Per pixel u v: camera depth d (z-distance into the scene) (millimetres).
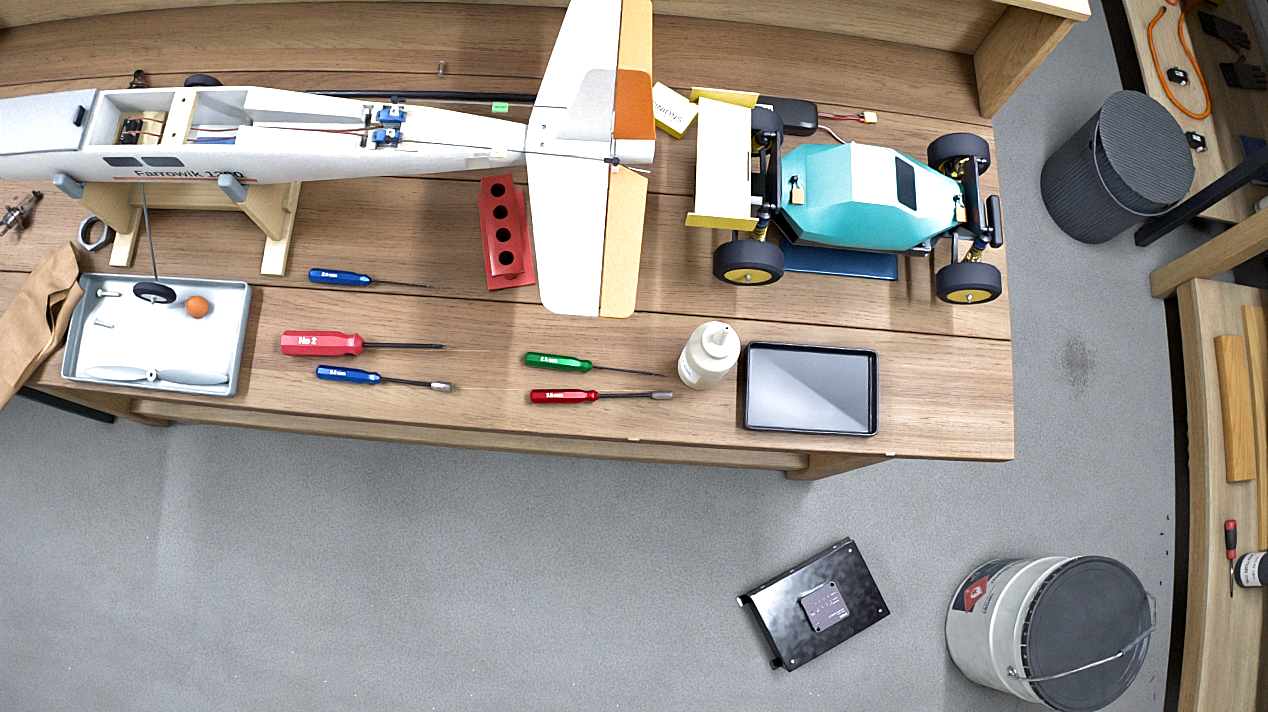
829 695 1776
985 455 1010
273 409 1000
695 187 948
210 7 1139
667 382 1021
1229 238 1673
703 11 1130
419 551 1830
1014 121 2139
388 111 843
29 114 824
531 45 1129
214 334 1016
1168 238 2076
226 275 1038
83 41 1125
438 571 1821
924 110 1125
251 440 1876
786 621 1732
